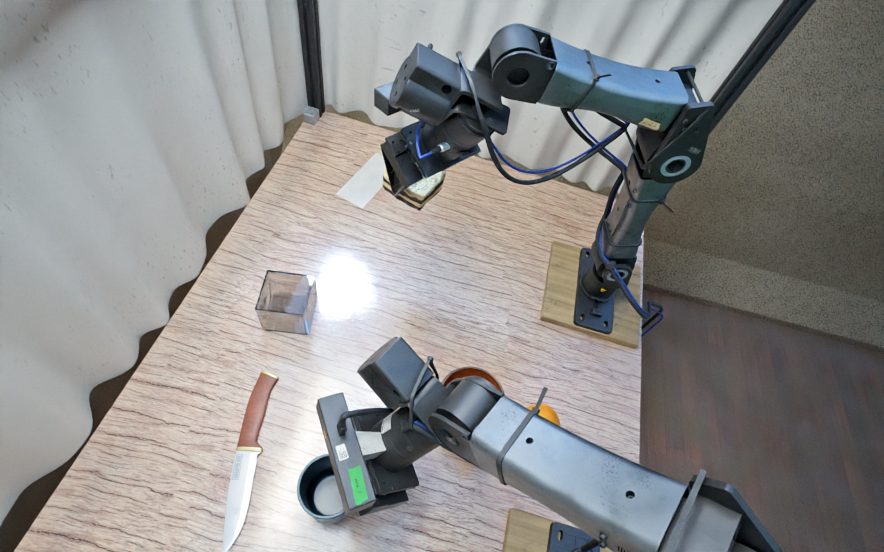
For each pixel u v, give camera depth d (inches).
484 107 22.28
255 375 30.35
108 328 26.15
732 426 69.64
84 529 24.70
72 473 25.93
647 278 79.58
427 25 36.41
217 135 31.03
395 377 19.71
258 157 38.44
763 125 73.49
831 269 78.02
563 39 35.05
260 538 25.71
